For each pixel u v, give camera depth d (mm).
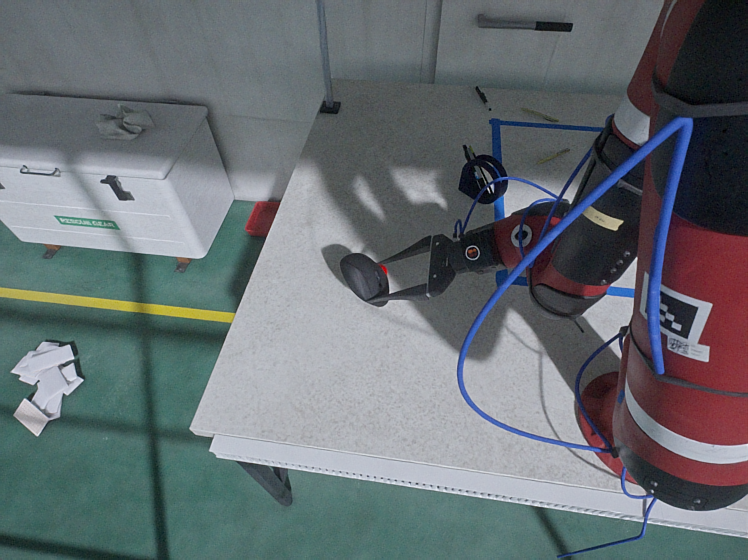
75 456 1560
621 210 403
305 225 1089
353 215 1110
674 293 252
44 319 1929
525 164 1234
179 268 2094
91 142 1742
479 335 886
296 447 753
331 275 988
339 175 1211
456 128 1349
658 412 328
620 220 411
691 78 192
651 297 248
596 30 1455
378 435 762
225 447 755
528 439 755
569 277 501
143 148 1713
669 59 209
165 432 1610
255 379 830
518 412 785
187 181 1830
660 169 221
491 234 671
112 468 1533
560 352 860
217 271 2091
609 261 458
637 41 1465
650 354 301
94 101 1939
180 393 1705
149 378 1746
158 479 1508
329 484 1493
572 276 497
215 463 1540
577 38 1483
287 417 784
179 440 1591
